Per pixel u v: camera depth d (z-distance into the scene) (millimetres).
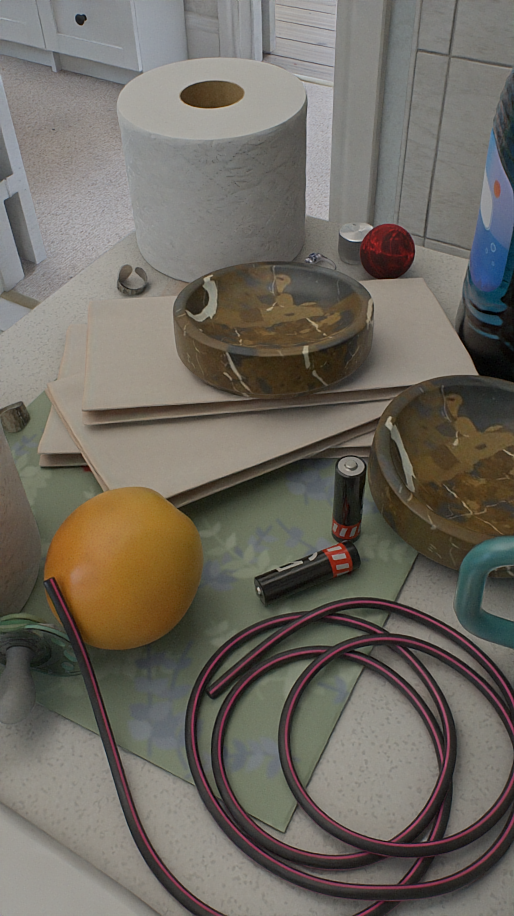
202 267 543
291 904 293
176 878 300
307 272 482
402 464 395
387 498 381
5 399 481
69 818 316
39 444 433
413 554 393
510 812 310
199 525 409
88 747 334
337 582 383
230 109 505
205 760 327
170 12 2748
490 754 328
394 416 404
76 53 2809
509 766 324
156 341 480
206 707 342
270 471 433
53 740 337
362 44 1066
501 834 303
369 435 437
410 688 342
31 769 329
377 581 383
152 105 512
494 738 332
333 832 302
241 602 377
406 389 417
